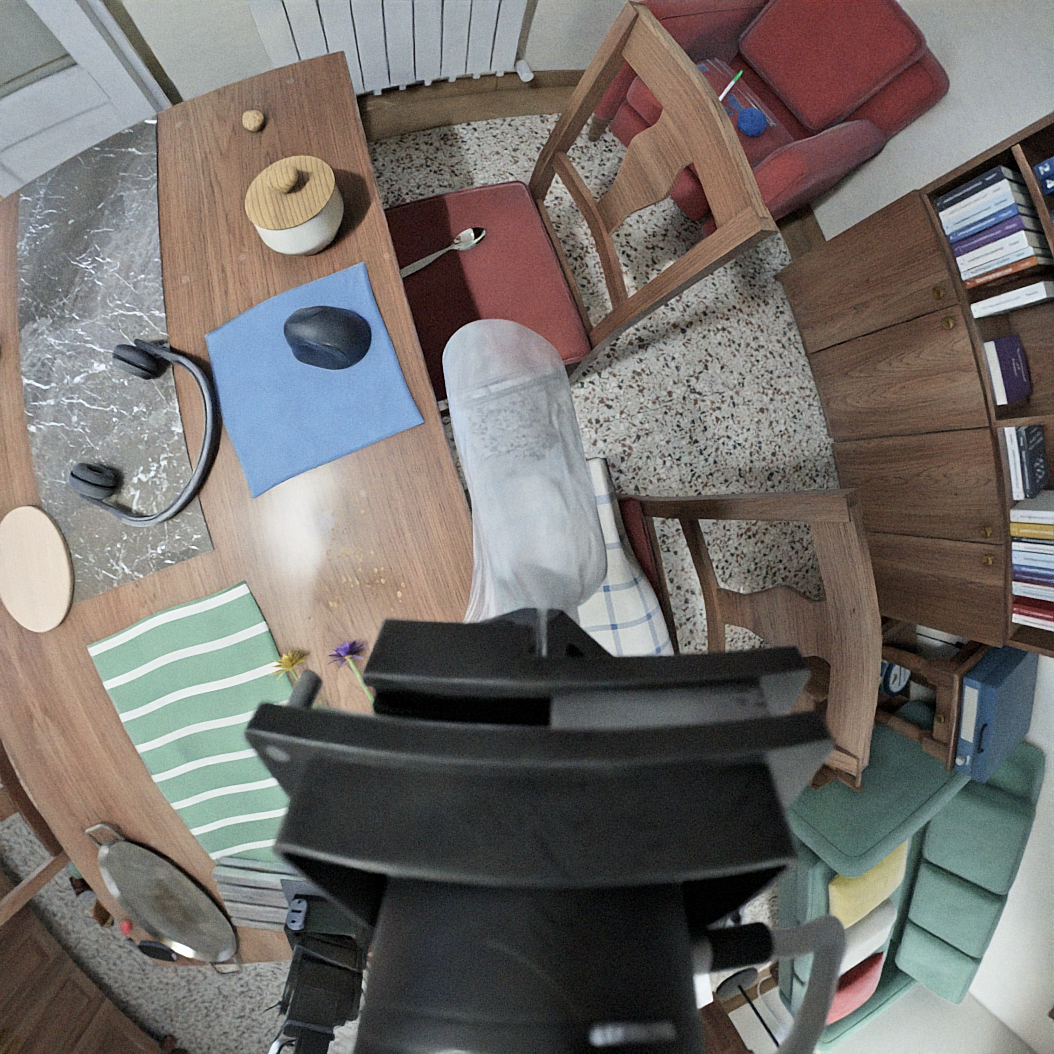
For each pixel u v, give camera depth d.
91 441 0.427
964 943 0.945
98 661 0.438
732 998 1.650
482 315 0.809
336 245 0.477
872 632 0.452
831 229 1.321
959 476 0.930
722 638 0.774
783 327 1.431
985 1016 0.880
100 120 0.610
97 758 0.440
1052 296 0.572
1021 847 0.810
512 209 0.804
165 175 0.420
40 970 0.768
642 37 0.398
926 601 1.135
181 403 0.454
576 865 0.052
